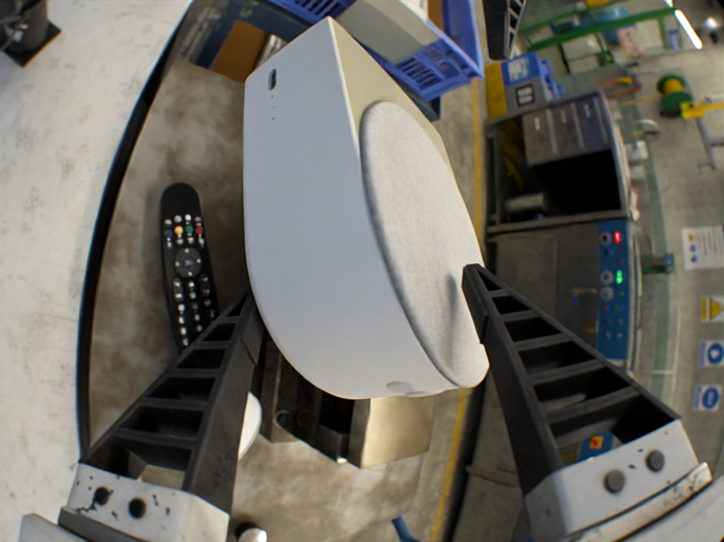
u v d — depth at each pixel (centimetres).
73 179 28.8
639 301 127.3
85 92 28.5
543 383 5.9
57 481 23.5
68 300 28.4
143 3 31.5
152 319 31.2
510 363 6.5
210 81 35.4
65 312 28.1
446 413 165.6
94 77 29.0
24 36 18.0
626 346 119.5
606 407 5.0
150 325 31.0
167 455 6.0
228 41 79.9
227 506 5.8
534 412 5.3
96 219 31.0
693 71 135.1
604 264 136.0
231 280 37.4
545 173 186.8
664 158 168.4
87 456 5.1
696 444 115.6
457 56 49.0
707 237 138.3
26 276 24.8
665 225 167.7
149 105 63.9
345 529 45.3
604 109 140.4
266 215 9.0
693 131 144.9
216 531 5.0
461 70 51.3
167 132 32.3
